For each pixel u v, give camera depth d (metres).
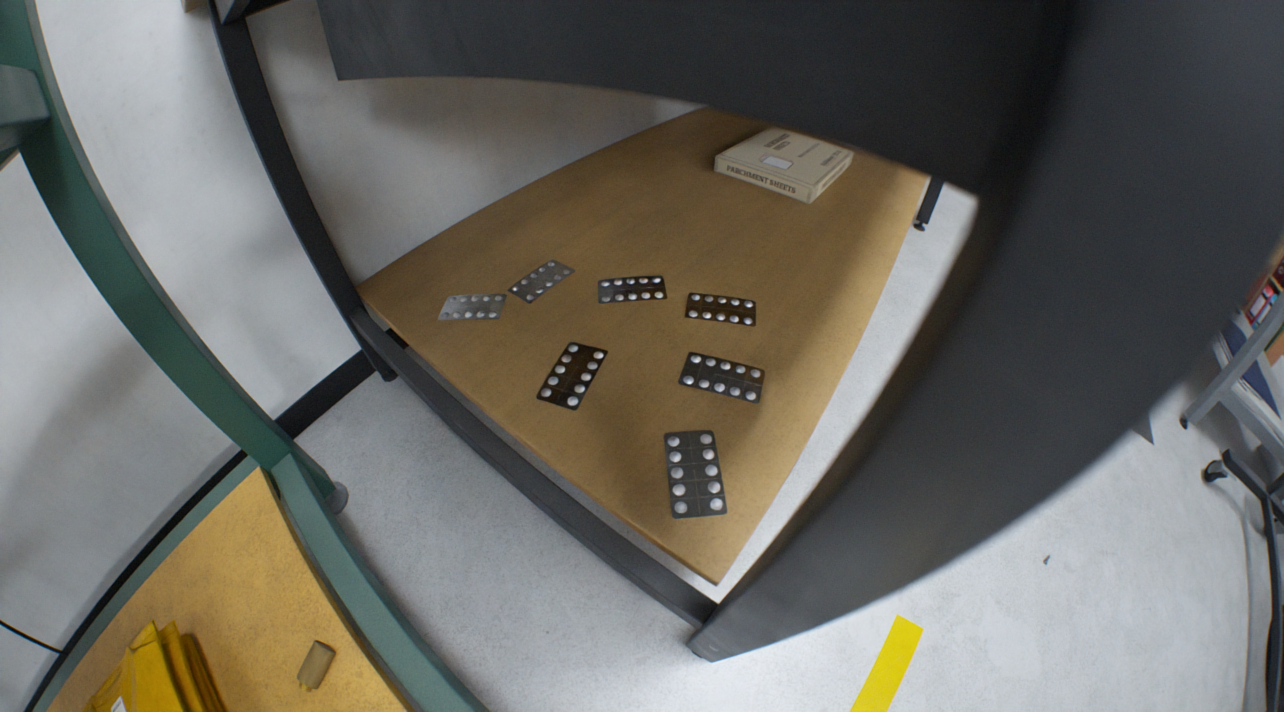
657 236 0.686
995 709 0.338
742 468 0.412
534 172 0.876
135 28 0.189
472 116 0.687
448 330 0.553
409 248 0.722
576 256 0.654
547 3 0.139
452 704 0.294
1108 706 0.266
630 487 0.402
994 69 0.071
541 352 0.522
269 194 0.467
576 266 0.637
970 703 0.354
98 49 0.159
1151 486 0.491
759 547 0.544
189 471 0.488
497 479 0.623
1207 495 0.424
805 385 0.478
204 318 0.450
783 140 0.912
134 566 0.397
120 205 0.281
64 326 0.250
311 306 0.606
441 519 0.577
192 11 0.241
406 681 0.303
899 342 0.791
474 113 0.687
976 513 0.069
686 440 0.434
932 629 0.436
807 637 0.457
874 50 0.089
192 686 0.200
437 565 0.530
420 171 0.663
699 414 0.456
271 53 0.365
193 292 0.422
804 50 0.101
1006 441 0.057
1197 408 0.510
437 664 0.327
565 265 0.639
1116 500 0.496
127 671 0.172
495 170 0.792
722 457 0.421
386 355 0.551
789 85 0.111
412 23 0.192
